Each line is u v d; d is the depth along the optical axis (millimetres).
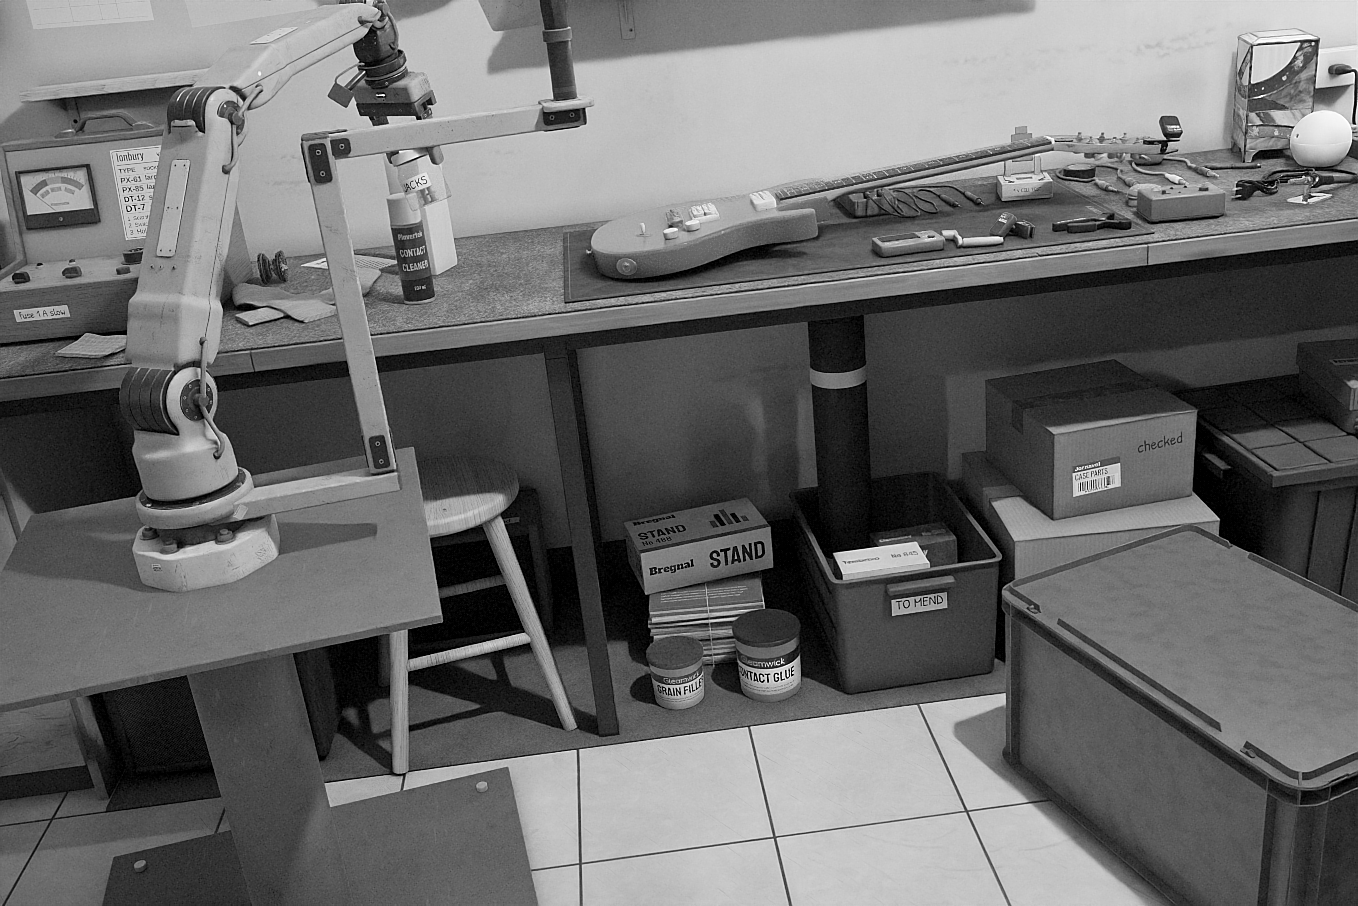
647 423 2719
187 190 1552
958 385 2746
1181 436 2323
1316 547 2302
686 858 2020
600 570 2775
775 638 2337
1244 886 1700
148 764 2328
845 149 2537
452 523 2173
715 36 2437
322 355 1978
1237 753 1626
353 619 1476
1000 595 2434
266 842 1753
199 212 1542
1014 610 2023
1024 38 2487
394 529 1689
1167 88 2546
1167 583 2018
